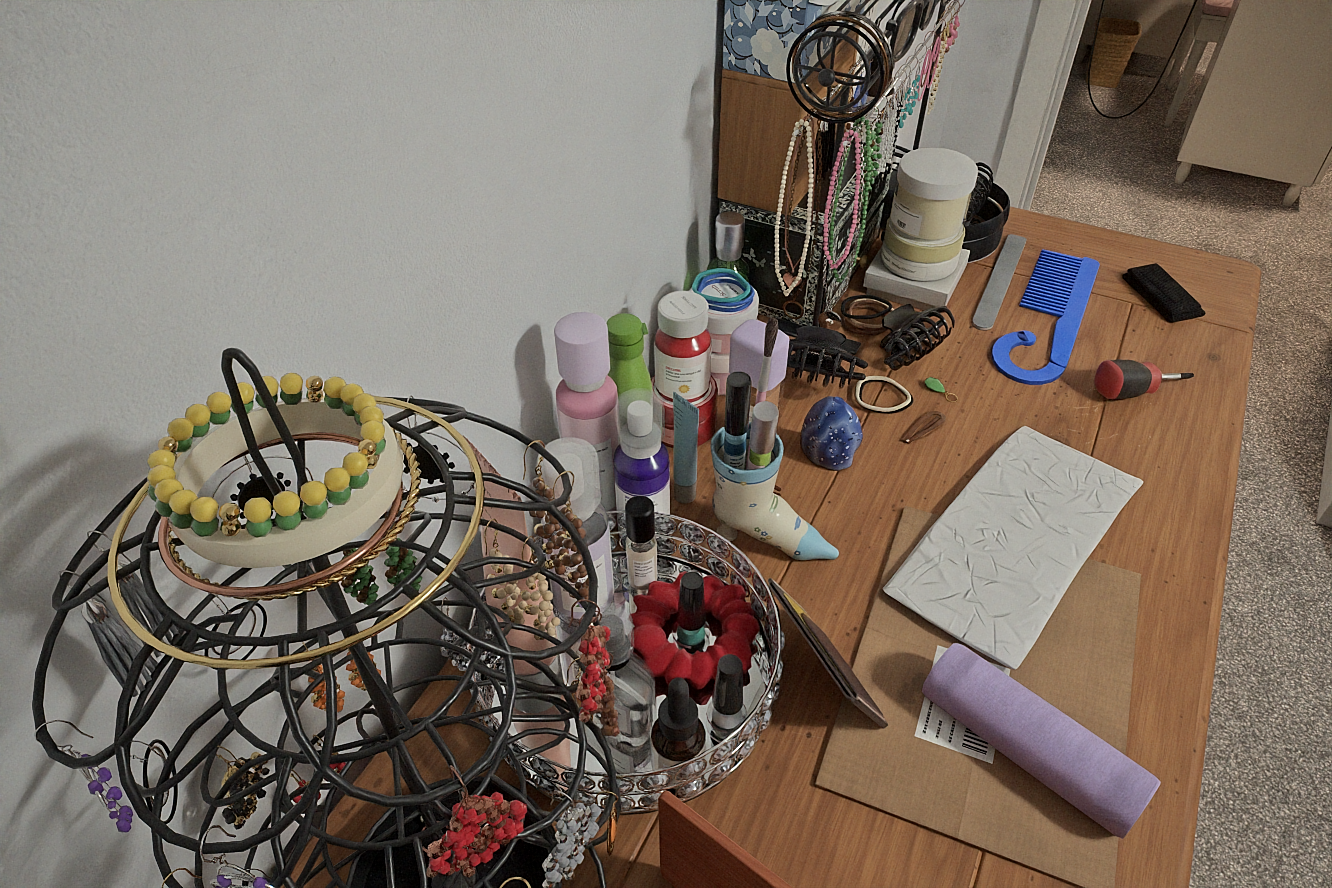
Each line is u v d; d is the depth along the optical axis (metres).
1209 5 3.283
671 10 0.703
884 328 0.918
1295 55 2.900
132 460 0.399
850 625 0.690
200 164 0.383
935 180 0.872
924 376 0.883
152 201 0.369
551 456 0.391
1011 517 0.746
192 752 0.490
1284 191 3.264
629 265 0.778
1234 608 2.053
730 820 0.589
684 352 0.753
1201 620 0.690
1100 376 0.848
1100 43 3.739
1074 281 0.980
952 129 1.887
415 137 0.494
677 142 0.786
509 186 0.586
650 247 0.804
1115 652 0.667
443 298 0.561
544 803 0.599
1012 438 0.815
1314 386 2.556
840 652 0.674
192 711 0.480
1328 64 2.876
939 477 0.793
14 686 0.382
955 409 0.851
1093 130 3.590
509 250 0.609
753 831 0.584
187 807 0.500
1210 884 1.648
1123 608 0.693
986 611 0.681
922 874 0.565
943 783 0.601
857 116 0.722
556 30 0.578
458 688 0.360
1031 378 0.873
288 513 0.277
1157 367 0.847
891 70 0.710
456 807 0.308
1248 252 3.006
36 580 0.376
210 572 0.460
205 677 0.481
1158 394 0.862
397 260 0.512
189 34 0.360
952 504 0.756
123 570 0.310
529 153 0.594
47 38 0.315
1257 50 2.937
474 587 0.393
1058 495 0.764
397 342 0.535
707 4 0.755
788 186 0.803
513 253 0.614
